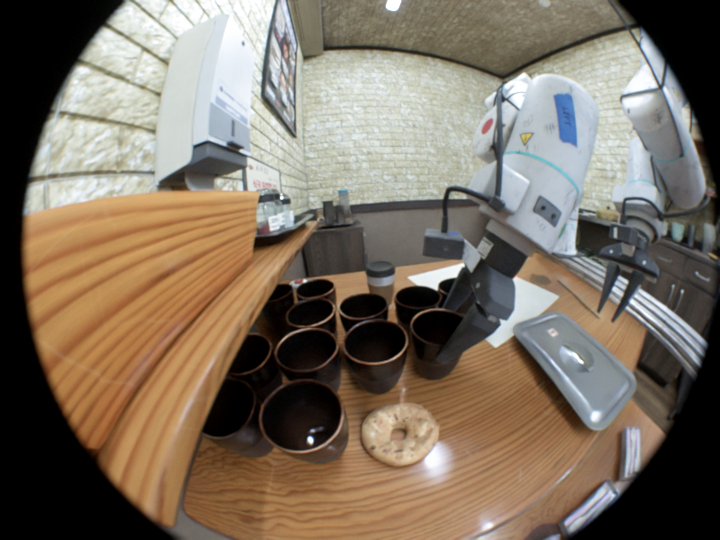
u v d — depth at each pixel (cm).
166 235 6.4
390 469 11.9
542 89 10.1
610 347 14.8
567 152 10.0
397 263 191.5
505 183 13.2
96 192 5.5
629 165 11.3
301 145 137.8
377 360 27.0
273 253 23.7
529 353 23.6
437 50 125.1
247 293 13.0
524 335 25.9
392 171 166.7
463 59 132.8
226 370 6.8
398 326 24.4
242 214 16.3
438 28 91.0
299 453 8.8
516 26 57.8
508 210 13.8
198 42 9.9
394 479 10.6
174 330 6.6
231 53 14.9
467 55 123.8
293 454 8.8
